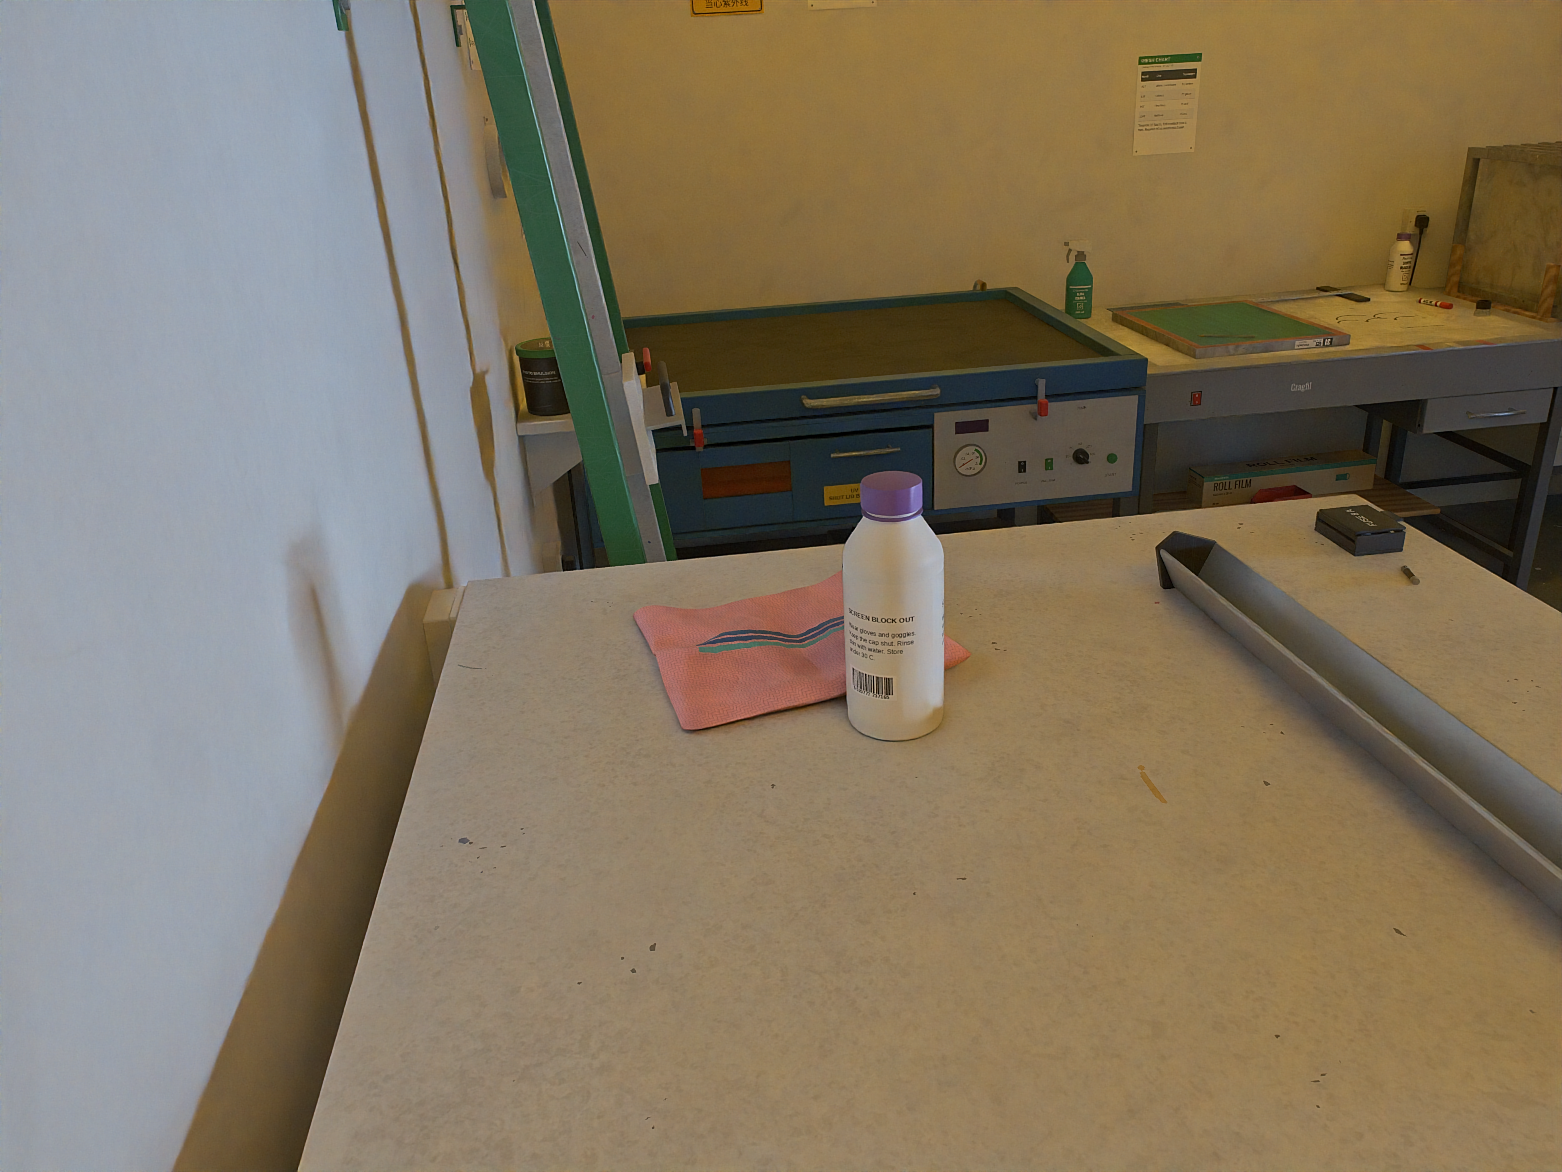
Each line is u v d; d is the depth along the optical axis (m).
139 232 0.617
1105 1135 0.533
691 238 3.801
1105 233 3.969
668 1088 0.571
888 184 3.815
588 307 1.671
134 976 0.531
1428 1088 0.547
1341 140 3.950
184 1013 0.578
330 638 0.887
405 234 1.338
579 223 1.625
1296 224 4.042
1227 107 3.859
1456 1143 0.520
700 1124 0.550
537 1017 0.618
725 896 0.700
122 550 0.561
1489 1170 0.507
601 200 3.721
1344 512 1.140
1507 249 3.815
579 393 1.264
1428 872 0.687
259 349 0.790
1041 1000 0.610
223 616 0.679
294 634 0.804
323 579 0.884
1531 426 3.677
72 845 0.489
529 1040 0.604
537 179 1.175
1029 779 0.795
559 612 1.080
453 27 1.916
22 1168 0.432
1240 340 3.336
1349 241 4.090
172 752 0.594
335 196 1.036
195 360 0.676
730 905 0.692
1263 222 4.024
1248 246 4.050
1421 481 4.452
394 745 1.050
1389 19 3.817
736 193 3.765
